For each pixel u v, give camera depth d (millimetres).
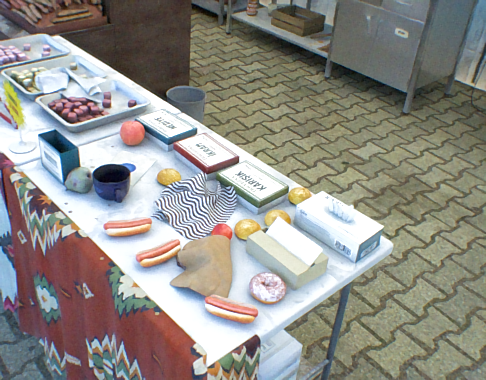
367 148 3564
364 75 4554
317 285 1423
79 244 1480
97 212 1602
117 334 1412
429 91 4392
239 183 1682
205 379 1183
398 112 4032
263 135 3610
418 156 3533
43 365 2054
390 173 3335
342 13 4084
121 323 1379
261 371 1746
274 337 1862
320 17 4695
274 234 1502
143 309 1310
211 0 5526
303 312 1377
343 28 4121
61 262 1570
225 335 1268
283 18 4717
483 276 2637
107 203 1640
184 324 1285
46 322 1852
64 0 2823
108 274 1397
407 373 2144
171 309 1320
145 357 1367
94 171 1638
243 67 4502
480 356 2240
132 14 3075
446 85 4298
